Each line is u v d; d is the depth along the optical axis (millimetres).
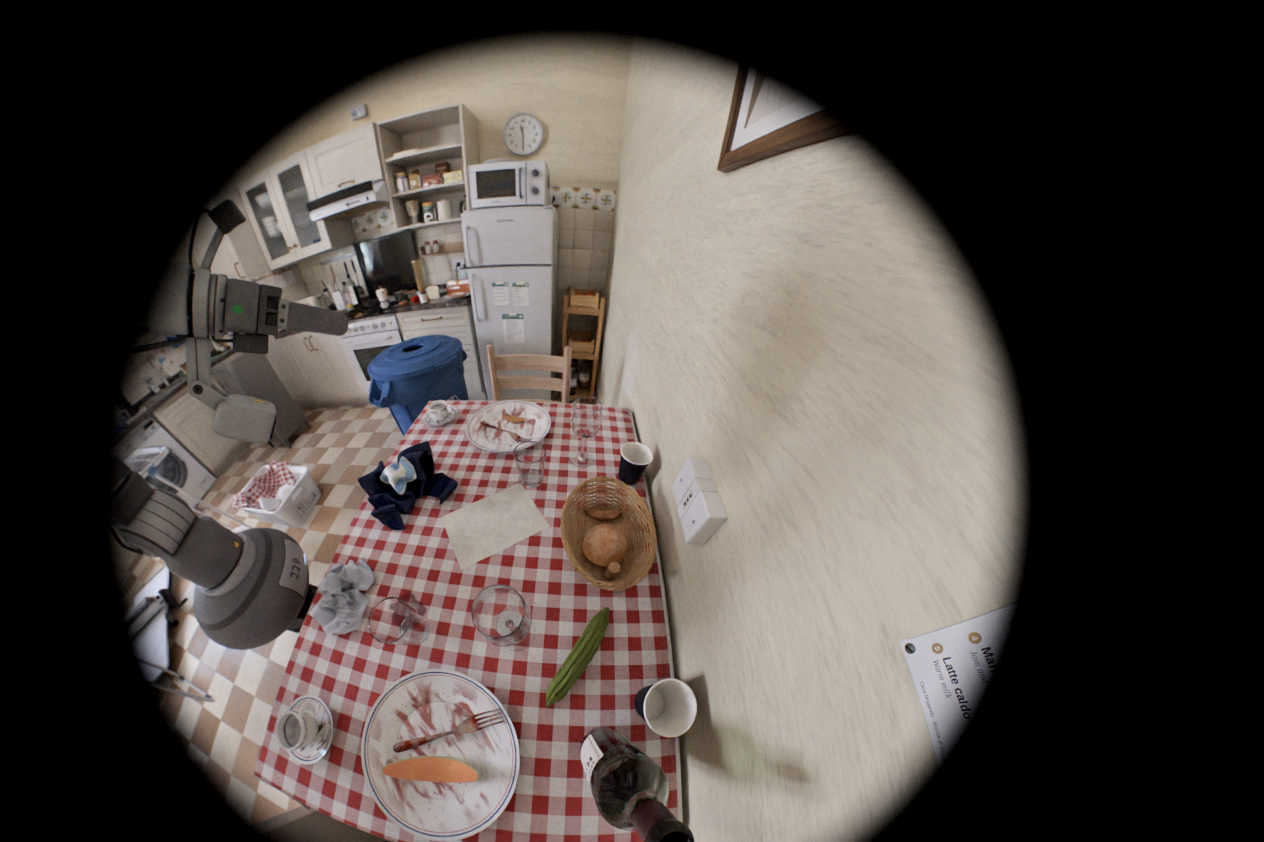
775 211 175
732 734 222
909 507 100
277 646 857
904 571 99
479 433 732
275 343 1538
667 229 491
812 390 180
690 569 411
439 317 1551
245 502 1143
